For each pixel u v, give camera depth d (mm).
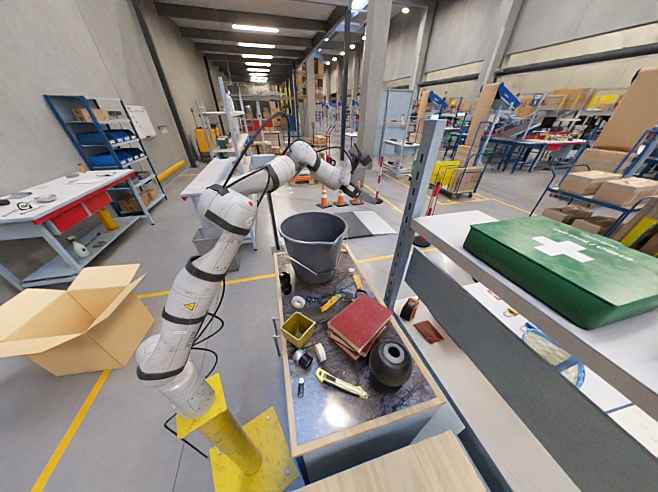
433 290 736
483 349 574
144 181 3883
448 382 720
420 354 816
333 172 708
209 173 3017
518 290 416
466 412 649
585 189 2804
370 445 687
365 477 533
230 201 432
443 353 806
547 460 562
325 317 834
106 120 3254
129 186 3501
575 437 405
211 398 680
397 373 531
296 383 639
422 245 3076
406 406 592
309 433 541
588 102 5995
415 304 911
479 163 6926
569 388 402
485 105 6243
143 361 479
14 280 2080
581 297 335
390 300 928
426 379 651
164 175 5401
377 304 765
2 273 2014
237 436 872
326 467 699
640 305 329
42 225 1907
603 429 365
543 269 379
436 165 4987
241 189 512
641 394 278
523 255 407
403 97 6689
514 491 516
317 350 702
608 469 366
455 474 539
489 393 693
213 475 1145
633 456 336
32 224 1860
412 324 914
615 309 308
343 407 588
